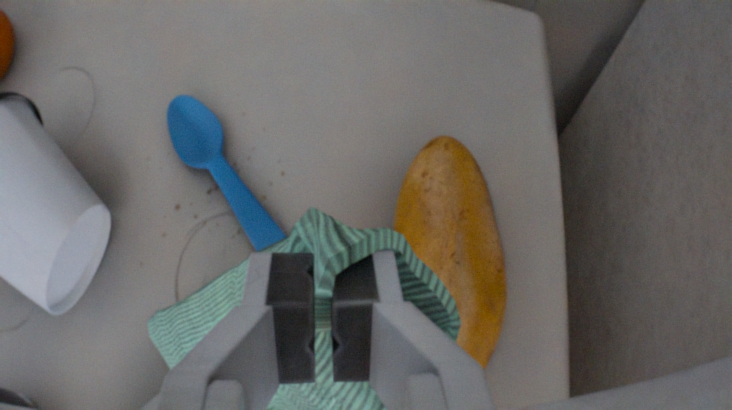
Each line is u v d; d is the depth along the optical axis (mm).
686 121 310
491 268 235
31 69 315
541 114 340
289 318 87
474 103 337
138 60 325
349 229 100
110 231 275
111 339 251
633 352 349
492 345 234
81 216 220
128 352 249
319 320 99
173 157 299
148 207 284
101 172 289
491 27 368
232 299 164
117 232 275
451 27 363
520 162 322
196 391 66
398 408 86
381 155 313
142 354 250
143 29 337
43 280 206
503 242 298
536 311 283
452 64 349
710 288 265
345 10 359
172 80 321
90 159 292
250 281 90
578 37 514
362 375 94
